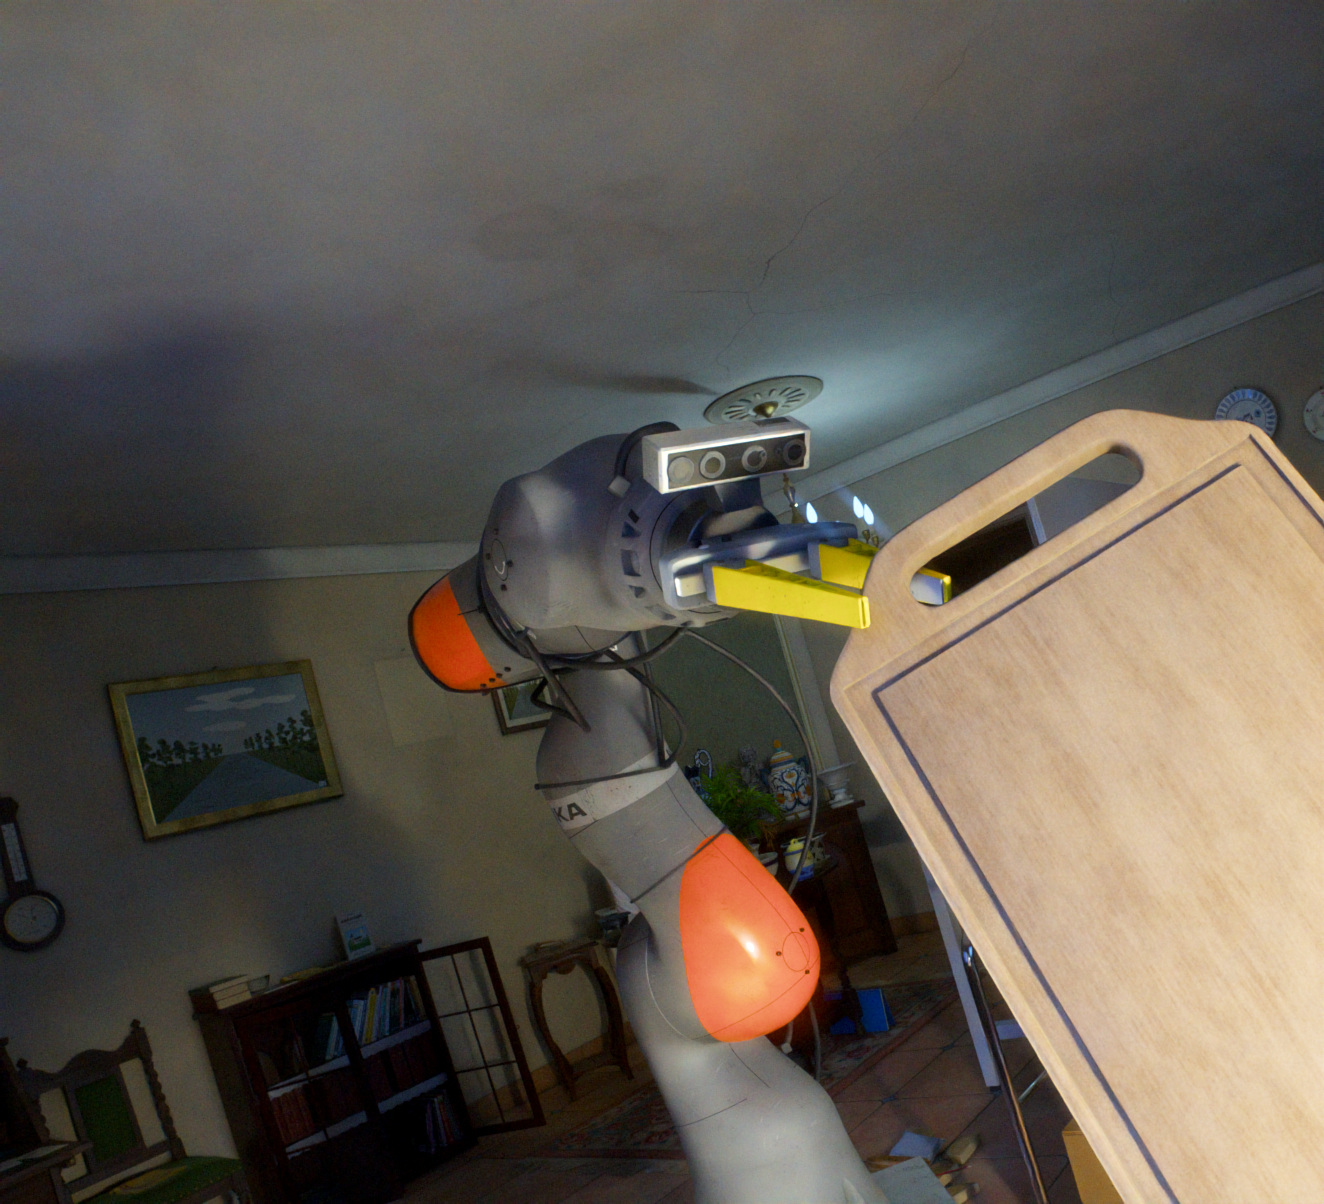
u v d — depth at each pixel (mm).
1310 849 409
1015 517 5680
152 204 1995
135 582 3937
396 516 4543
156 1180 3166
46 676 3598
